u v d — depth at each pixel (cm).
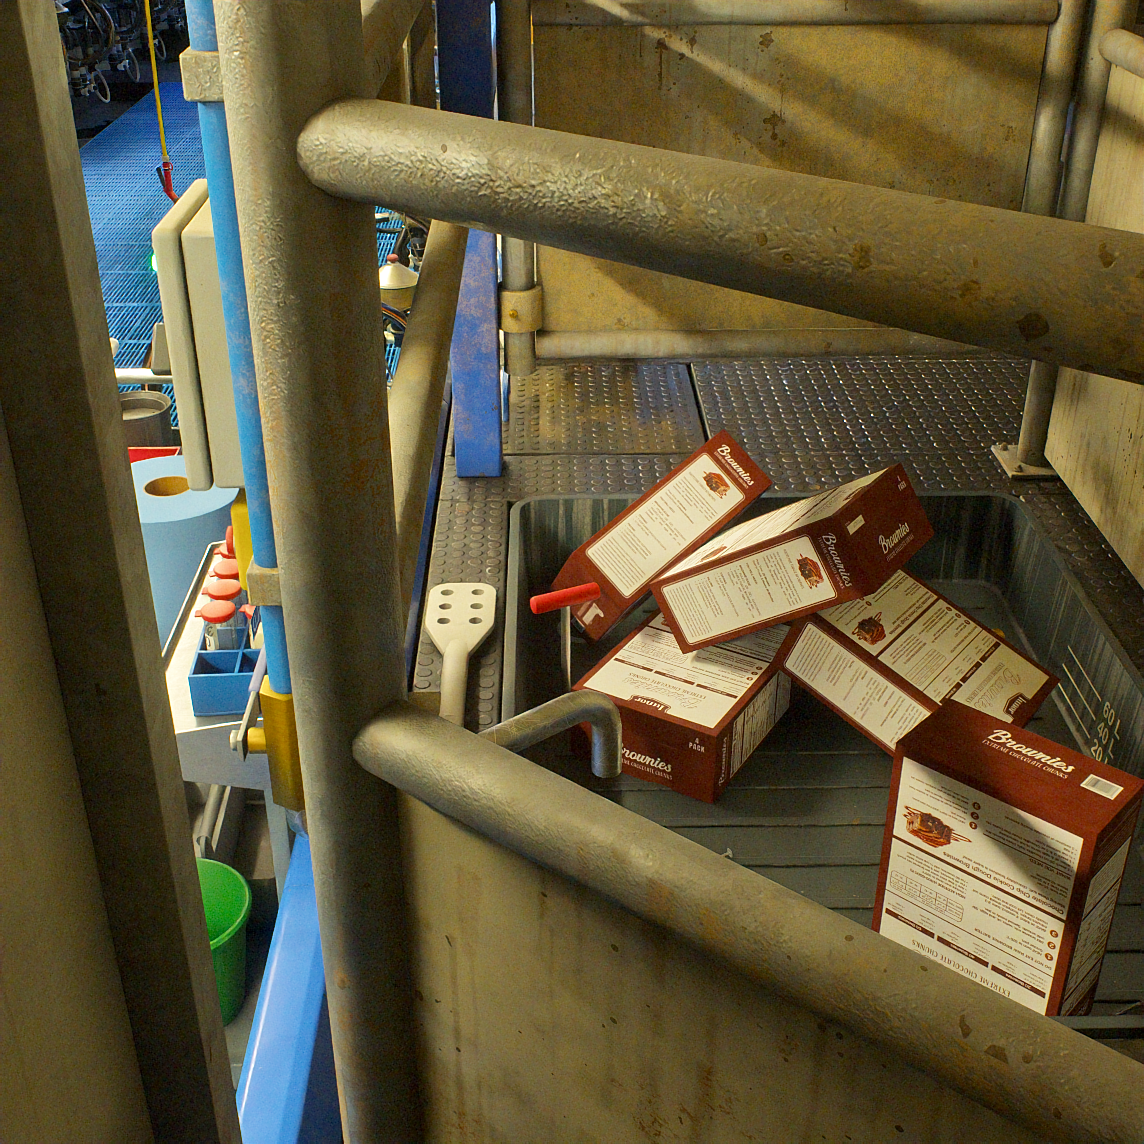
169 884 70.5
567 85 194.1
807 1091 63.9
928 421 237.6
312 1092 112.8
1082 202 200.4
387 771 72.2
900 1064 59.5
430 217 56.8
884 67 193.7
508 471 221.0
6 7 50.8
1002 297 41.9
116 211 679.4
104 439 60.0
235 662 138.0
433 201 55.3
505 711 163.1
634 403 244.7
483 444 216.0
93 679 64.6
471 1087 82.6
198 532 170.3
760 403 244.6
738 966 60.9
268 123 58.4
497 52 191.2
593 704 111.9
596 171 50.2
